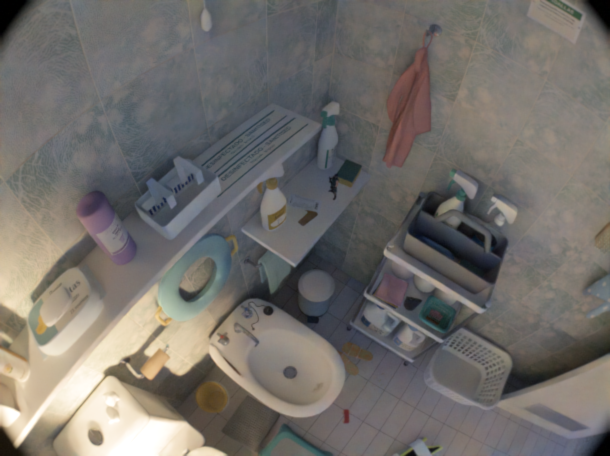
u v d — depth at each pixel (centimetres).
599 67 43.3
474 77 70.6
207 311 114.5
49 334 39.3
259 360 128.3
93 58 35.1
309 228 105.9
